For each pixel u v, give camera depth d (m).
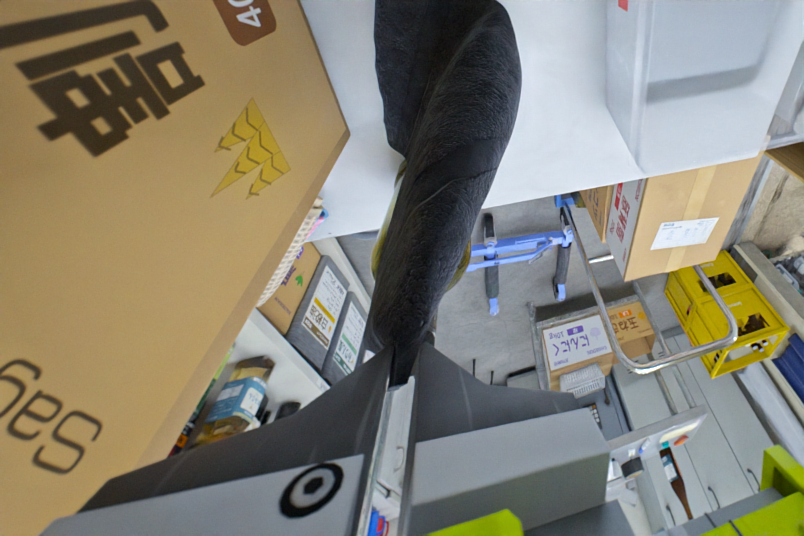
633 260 0.887
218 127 0.160
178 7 0.146
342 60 0.285
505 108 0.208
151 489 0.051
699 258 0.980
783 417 2.063
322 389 1.113
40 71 0.098
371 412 0.071
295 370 1.012
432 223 0.135
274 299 1.033
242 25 0.184
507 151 0.383
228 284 0.156
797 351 1.868
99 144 0.110
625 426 2.329
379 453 1.491
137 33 0.127
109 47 0.117
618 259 0.954
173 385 0.126
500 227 1.641
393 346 0.110
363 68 0.294
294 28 0.236
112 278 0.110
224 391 0.855
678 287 2.250
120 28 0.121
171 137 0.136
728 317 1.026
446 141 0.169
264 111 0.194
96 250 0.106
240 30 0.182
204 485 0.052
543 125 0.378
